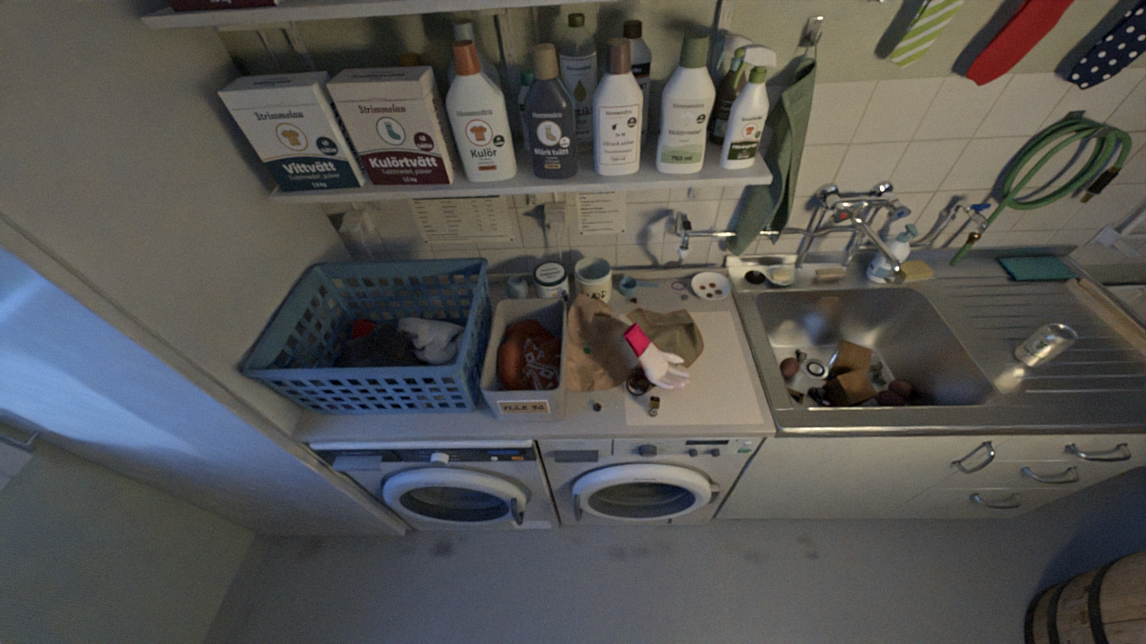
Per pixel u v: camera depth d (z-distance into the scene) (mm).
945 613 1471
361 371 884
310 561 1690
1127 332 1121
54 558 1065
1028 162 1122
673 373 1105
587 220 1277
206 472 1179
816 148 1100
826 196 1175
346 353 1110
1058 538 1604
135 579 1247
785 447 1114
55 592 1065
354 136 874
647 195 1212
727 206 1237
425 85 813
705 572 1591
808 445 1103
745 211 1203
